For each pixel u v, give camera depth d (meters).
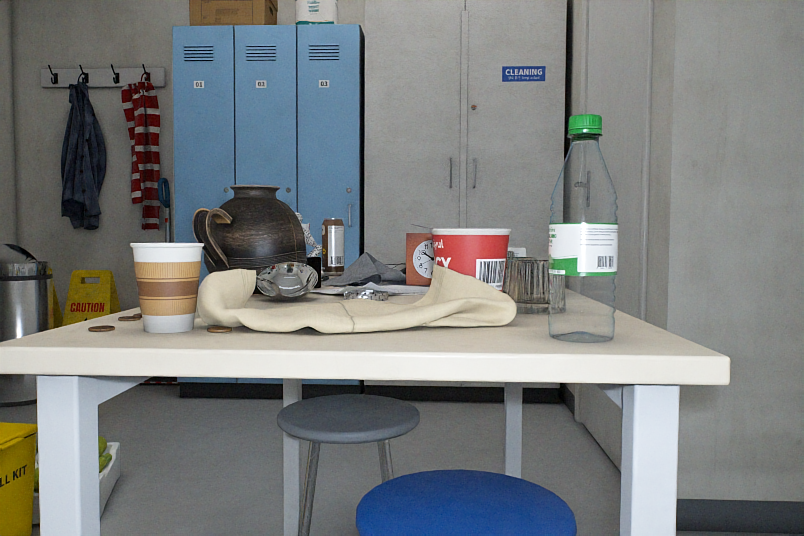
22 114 3.670
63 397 0.607
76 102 3.526
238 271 0.721
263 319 0.660
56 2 3.628
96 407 0.642
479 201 3.076
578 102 2.899
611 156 2.373
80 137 3.520
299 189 3.114
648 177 1.942
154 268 0.645
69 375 0.605
